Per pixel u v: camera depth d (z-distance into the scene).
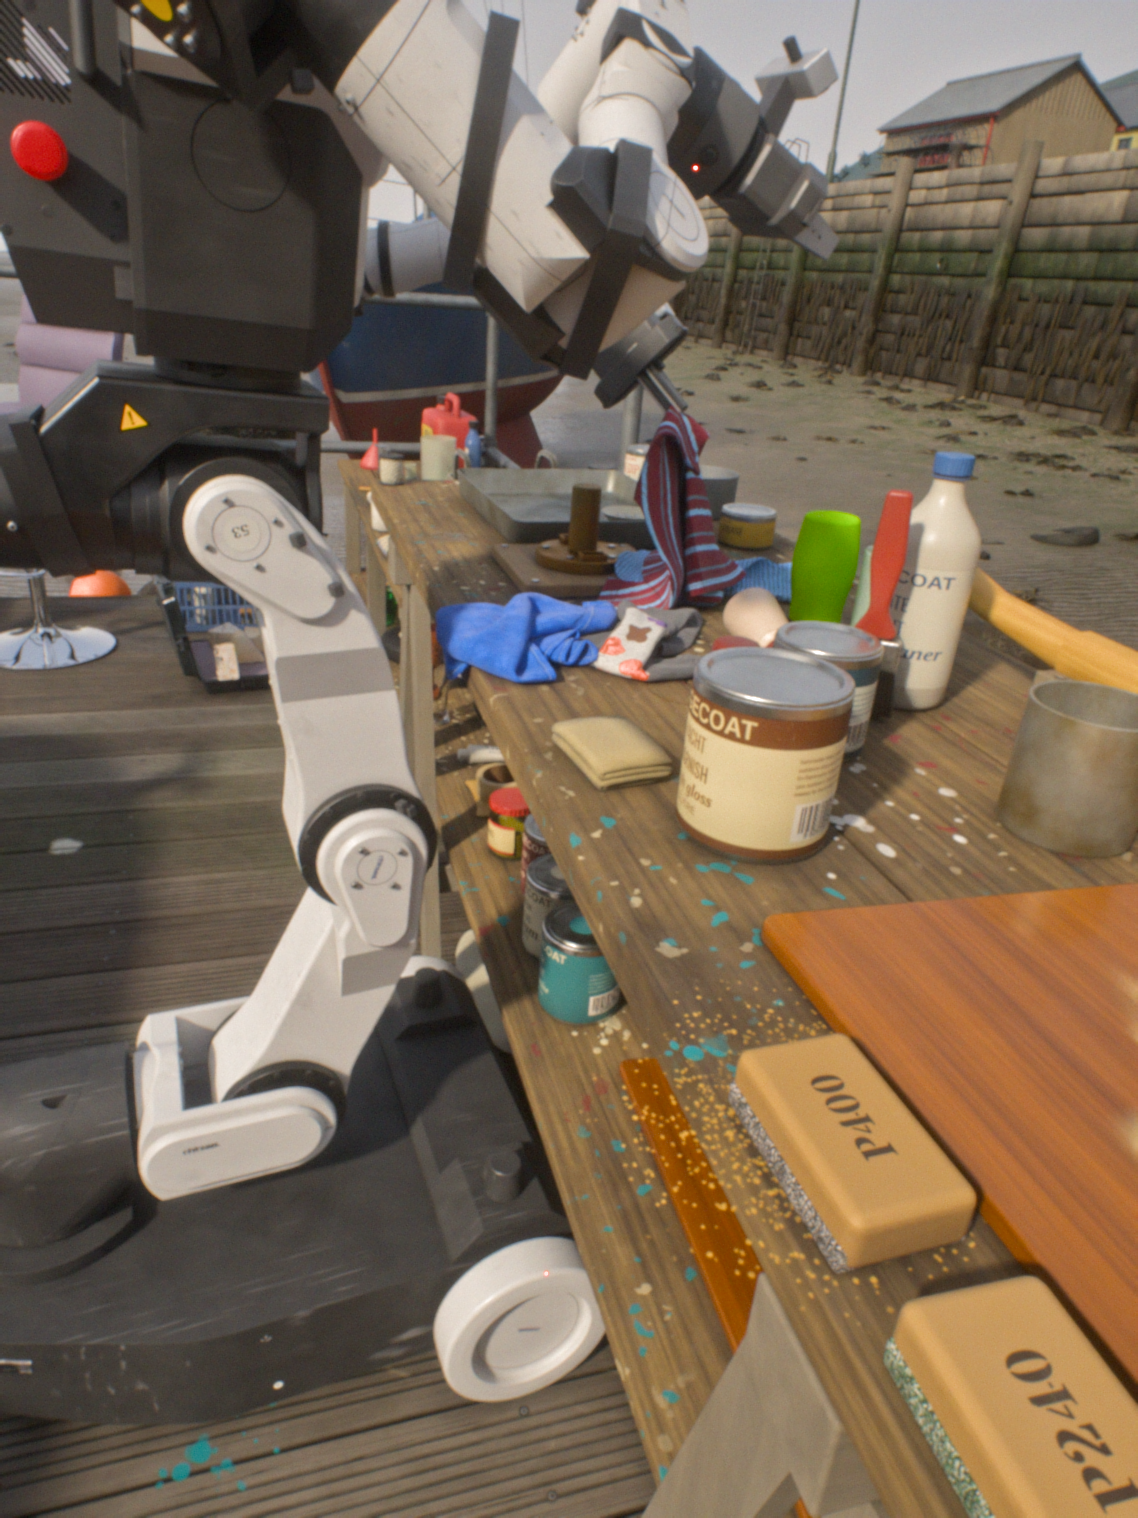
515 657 0.974
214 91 0.669
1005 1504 0.318
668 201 0.649
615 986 1.326
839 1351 0.393
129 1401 1.053
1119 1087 0.502
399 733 1.002
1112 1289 0.400
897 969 0.577
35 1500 1.040
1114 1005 0.561
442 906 2.024
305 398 0.826
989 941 0.609
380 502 1.706
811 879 0.686
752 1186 0.458
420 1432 1.118
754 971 0.589
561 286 0.675
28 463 0.772
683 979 0.578
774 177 0.856
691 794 0.709
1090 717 0.783
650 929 0.620
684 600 1.240
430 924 1.697
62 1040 1.622
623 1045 1.298
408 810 1.002
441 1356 1.090
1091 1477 0.319
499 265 0.638
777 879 0.683
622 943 0.615
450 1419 1.132
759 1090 0.465
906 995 0.556
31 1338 1.013
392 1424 1.126
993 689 1.047
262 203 0.714
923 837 0.750
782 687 0.677
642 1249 1.029
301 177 0.713
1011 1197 0.436
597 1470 1.095
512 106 0.593
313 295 0.760
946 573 0.913
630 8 0.740
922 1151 0.432
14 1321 1.027
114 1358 1.023
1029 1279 0.381
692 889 0.664
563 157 0.612
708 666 0.699
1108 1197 0.440
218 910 1.965
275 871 2.099
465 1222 1.127
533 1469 1.091
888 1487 0.366
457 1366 1.086
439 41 0.570
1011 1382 0.344
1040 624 0.967
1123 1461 0.324
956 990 0.563
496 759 2.000
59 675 2.963
